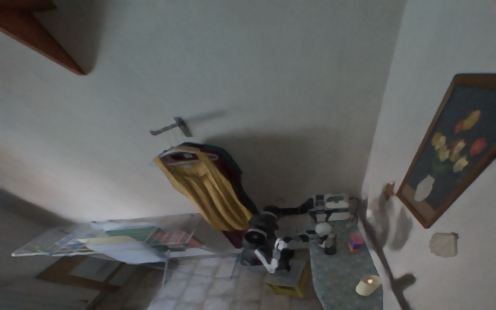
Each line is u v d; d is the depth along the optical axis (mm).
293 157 1115
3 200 1330
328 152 1094
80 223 1535
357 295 872
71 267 1725
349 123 952
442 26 484
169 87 792
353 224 1282
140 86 785
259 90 813
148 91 801
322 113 906
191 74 757
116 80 764
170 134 966
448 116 489
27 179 1179
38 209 1428
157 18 625
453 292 556
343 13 631
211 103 850
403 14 638
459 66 448
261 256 802
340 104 874
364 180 1267
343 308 830
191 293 1936
